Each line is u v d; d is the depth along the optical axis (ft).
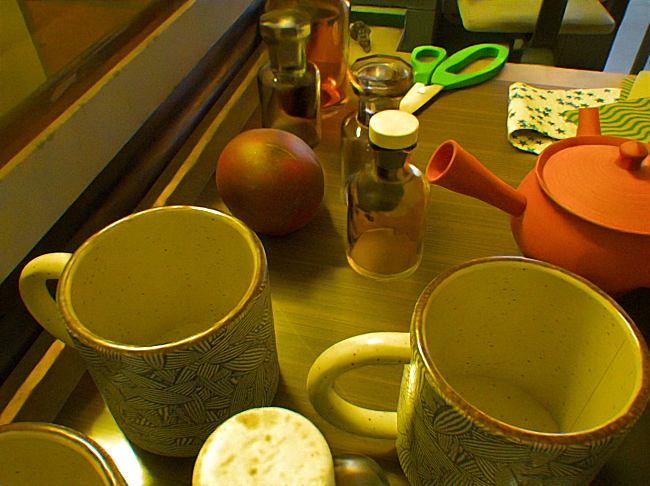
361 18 2.122
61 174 1.022
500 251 1.228
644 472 0.869
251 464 0.364
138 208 1.389
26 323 1.115
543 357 0.875
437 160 1.085
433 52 1.908
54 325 0.942
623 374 0.701
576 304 0.774
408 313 1.104
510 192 1.076
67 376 1.008
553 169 1.087
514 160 1.475
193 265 0.956
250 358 0.790
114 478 0.566
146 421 0.793
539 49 8.622
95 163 1.117
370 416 0.855
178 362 0.697
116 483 0.562
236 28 1.862
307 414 0.947
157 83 1.303
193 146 1.586
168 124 1.616
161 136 1.575
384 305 1.119
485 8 5.892
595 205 0.995
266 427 0.383
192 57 1.454
